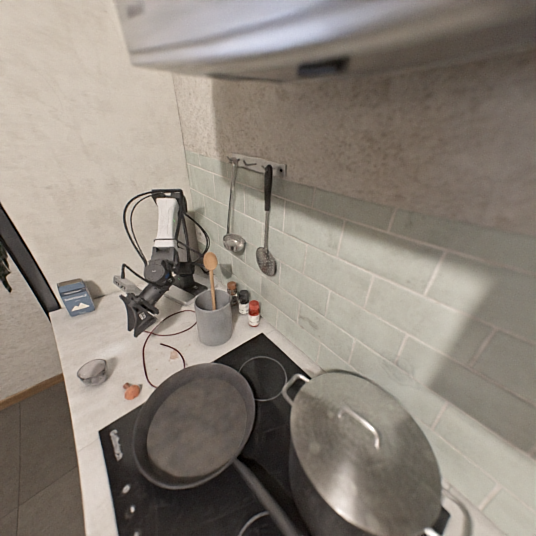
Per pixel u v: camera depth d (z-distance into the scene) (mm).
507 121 384
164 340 941
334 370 807
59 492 1387
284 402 748
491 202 415
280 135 678
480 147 407
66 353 899
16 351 1628
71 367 854
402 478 466
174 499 583
